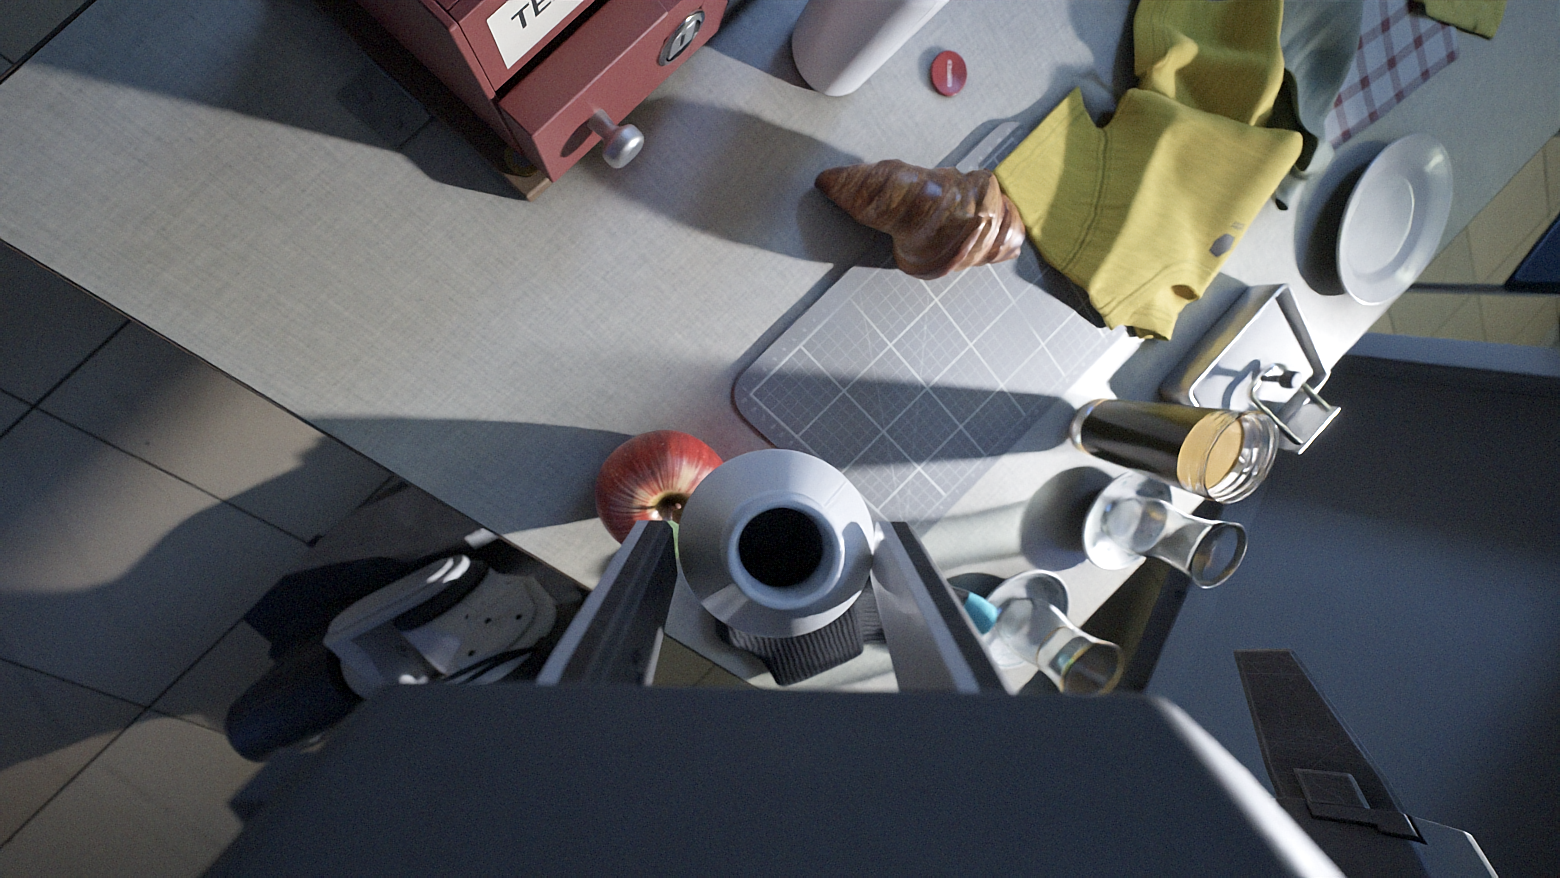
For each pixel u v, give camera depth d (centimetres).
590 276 27.7
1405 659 103.4
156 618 87.6
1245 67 33.4
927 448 37.2
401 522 80.0
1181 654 124.9
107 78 20.4
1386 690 105.0
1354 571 107.4
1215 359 40.9
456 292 26.0
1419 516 101.9
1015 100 32.6
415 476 27.6
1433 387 100.5
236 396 83.1
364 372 25.7
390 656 71.3
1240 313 42.1
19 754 86.7
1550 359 75.3
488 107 19.2
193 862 99.9
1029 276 36.0
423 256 25.2
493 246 26.0
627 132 21.4
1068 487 43.2
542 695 5.4
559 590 90.8
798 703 5.2
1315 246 44.8
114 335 76.8
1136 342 41.2
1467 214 50.3
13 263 71.5
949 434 37.5
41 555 80.7
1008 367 37.5
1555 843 92.9
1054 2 31.7
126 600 85.7
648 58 20.9
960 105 31.6
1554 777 92.8
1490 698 97.0
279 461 87.2
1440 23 42.2
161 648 89.0
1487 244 179.8
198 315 23.2
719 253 29.4
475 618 52.0
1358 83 41.1
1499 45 45.3
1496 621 96.4
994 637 44.1
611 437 30.3
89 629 85.1
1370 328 171.7
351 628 66.8
